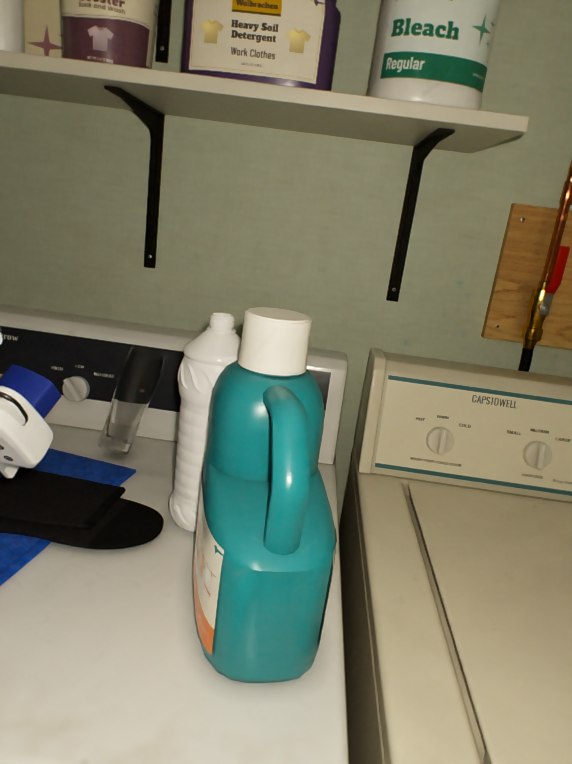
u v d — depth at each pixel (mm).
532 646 563
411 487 868
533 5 929
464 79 760
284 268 1076
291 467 436
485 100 973
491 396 894
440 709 481
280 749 427
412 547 715
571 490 896
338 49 967
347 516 962
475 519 796
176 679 476
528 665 537
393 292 1070
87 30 776
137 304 1115
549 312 1045
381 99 726
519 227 1008
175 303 1109
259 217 1053
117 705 445
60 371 926
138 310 1118
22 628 508
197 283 1095
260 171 1030
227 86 735
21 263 1109
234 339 640
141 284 1104
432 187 1017
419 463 903
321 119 837
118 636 513
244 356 532
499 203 1017
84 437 899
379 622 577
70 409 930
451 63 751
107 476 780
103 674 471
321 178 1026
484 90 968
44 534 625
